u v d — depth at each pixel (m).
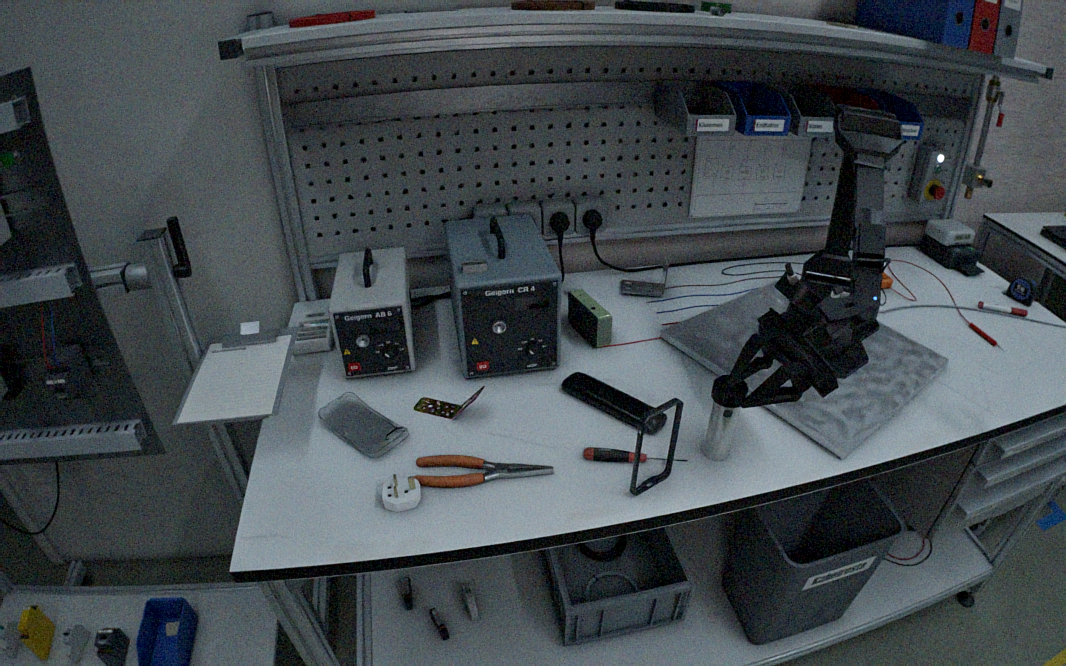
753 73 1.224
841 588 1.174
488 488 0.814
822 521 1.391
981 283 1.325
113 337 0.862
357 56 1.035
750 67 1.184
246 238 1.206
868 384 0.961
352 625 1.528
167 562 1.661
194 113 1.045
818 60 1.198
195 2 0.936
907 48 0.992
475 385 1.013
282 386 0.856
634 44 1.121
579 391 0.968
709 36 0.937
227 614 1.189
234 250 1.214
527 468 0.830
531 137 1.186
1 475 1.371
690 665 1.232
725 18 0.901
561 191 1.262
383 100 1.078
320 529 0.746
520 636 1.314
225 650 1.110
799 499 1.328
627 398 0.941
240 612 1.197
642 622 1.309
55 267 0.774
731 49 1.187
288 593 0.766
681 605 1.302
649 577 1.436
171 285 0.841
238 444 1.056
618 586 1.417
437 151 1.196
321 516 0.765
